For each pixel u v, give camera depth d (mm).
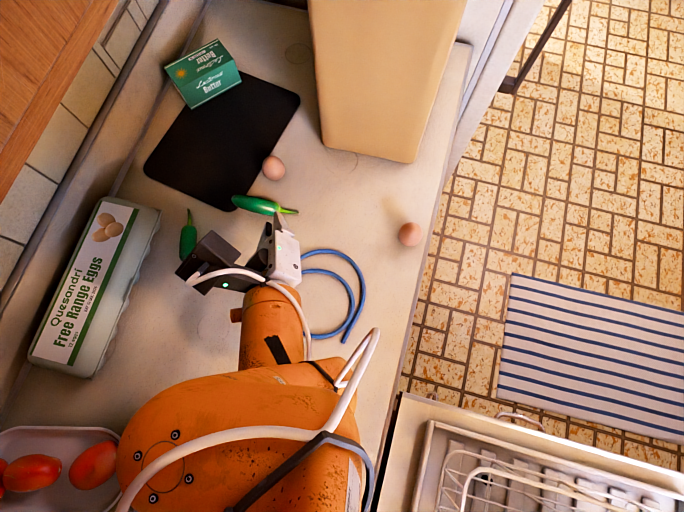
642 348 1547
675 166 1788
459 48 853
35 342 602
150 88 783
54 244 651
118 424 633
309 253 709
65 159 643
